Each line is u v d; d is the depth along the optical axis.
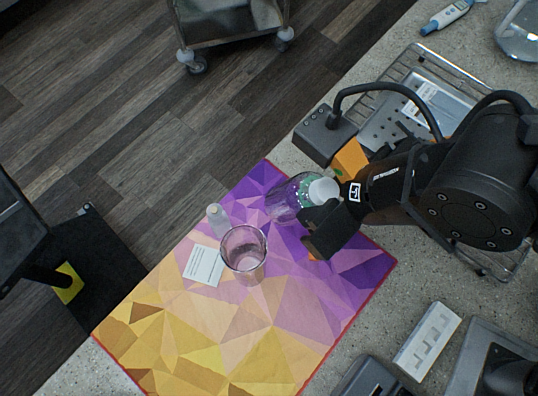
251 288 0.596
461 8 0.779
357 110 0.716
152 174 1.667
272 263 0.610
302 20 1.979
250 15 1.768
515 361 0.501
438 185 0.214
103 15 2.002
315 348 0.565
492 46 0.769
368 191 0.304
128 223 1.586
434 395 0.542
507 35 0.712
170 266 0.608
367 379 0.495
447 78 0.740
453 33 0.781
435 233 0.243
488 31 0.783
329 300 0.589
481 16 0.798
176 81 1.846
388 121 0.667
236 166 1.679
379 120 0.668
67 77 1.858
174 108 1.790
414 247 0.620
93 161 1.691
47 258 1.421
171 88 1.831
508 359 0.520
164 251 1.542
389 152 0.375
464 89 0.731
